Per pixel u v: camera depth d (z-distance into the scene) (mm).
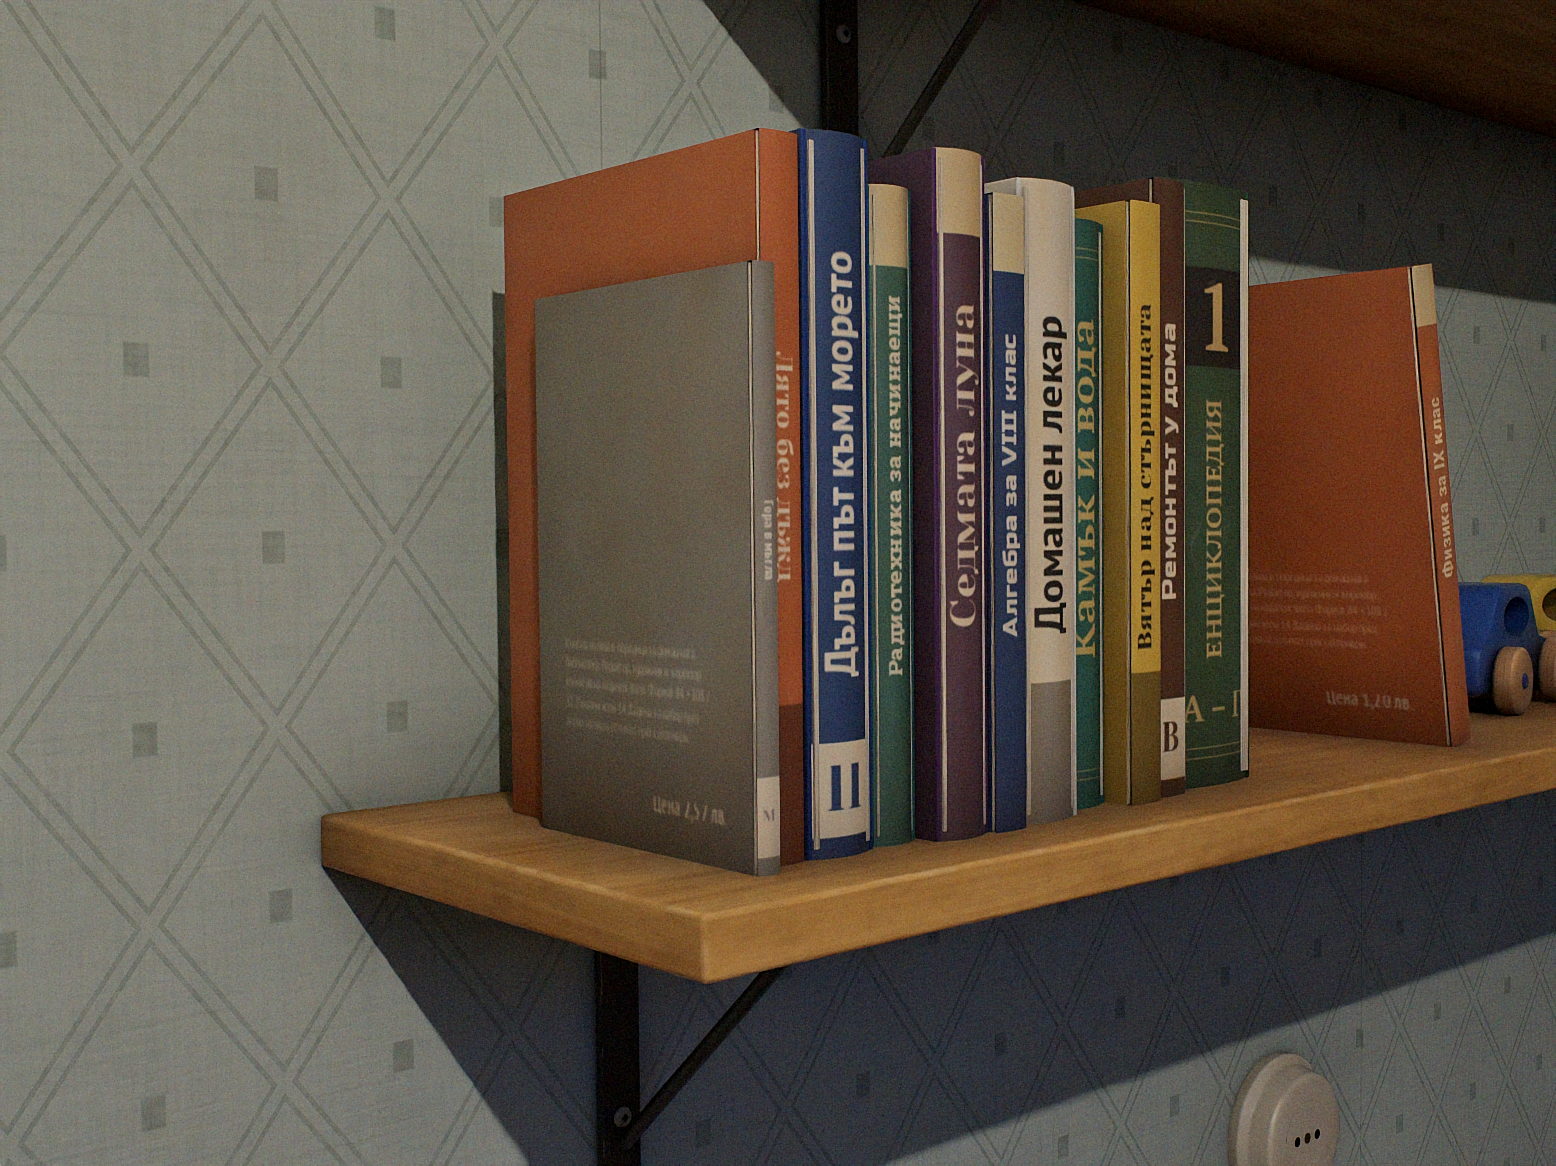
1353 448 743
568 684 551
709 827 500
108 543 548
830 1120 754
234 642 575
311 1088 596
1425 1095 1081
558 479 552
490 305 636
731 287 485
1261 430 774
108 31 544
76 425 541
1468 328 1095
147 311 554
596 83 664
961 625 534
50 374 535
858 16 751
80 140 540
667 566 511
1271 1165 936
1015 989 831
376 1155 613
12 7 526
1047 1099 847
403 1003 619
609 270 543
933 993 794
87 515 543
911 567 534
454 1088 633
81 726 544
